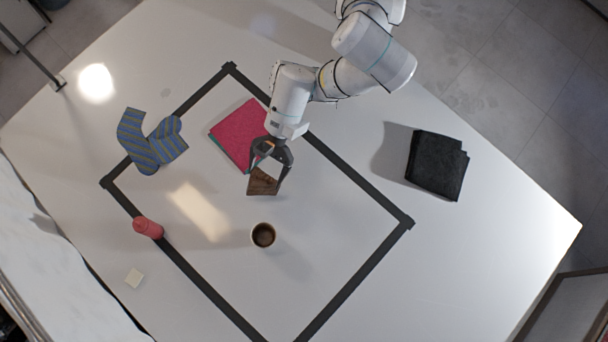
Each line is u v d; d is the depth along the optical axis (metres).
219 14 1.627
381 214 1.393
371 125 1.487
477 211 1.397
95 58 1.569
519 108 2.466
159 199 1.403
